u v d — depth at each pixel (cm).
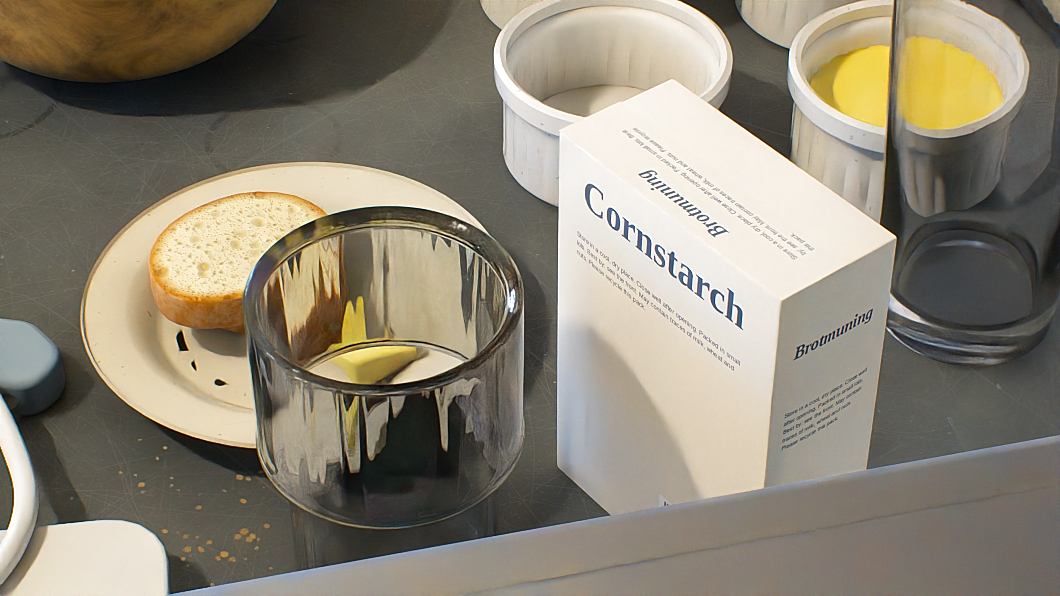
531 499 74.7
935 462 41.9
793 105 86.9
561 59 89.6
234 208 79.6
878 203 84.4
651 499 71.2
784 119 90.2
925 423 77.4
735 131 66.6
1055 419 77.6
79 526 71.3
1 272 83.1
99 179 87.2
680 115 67.2
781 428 64.3
